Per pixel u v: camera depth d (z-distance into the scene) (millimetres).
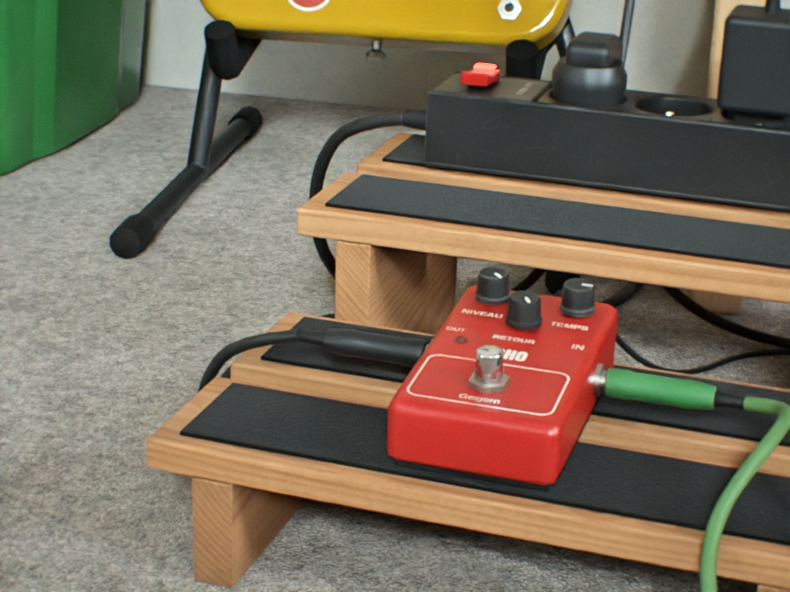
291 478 657
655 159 826
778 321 988
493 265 1066
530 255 771
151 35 1472
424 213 794
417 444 642
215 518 676
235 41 1085
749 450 682
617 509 625
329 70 1437
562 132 837
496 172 856
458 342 685
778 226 814
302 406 703
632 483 645
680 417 703
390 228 789
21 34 1186
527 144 845
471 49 1086
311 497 657
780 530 613
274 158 1280
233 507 673
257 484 663
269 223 1132
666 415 705
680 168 823
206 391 719
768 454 621
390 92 1428
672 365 921
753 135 805
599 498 633
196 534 682
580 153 837
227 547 679
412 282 873
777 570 601
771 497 637
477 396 643
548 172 846
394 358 708
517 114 841
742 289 742
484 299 718
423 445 641
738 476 614
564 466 657
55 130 1259
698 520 618
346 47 1425
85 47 1280
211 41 1076
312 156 1288
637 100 850
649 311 998
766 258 748
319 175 931
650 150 825
